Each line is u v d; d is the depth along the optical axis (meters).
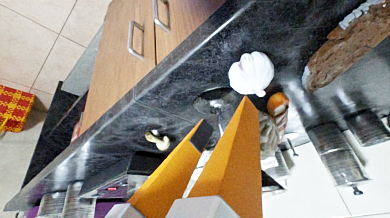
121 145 0.410
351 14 0.196
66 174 0.526
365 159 0.502
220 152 0.088
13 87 1.309
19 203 0.755
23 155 1.367
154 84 0.254
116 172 0.429
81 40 1.078
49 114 1.162
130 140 0.395
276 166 0.533
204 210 0.053
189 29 0.283
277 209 0.605
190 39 0.225
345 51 0.232
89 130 0.376
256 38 0.211
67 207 0.553
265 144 0.310
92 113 0.482
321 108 0.398
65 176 0.541
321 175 0.556
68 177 0.553
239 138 0.095
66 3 0.901
